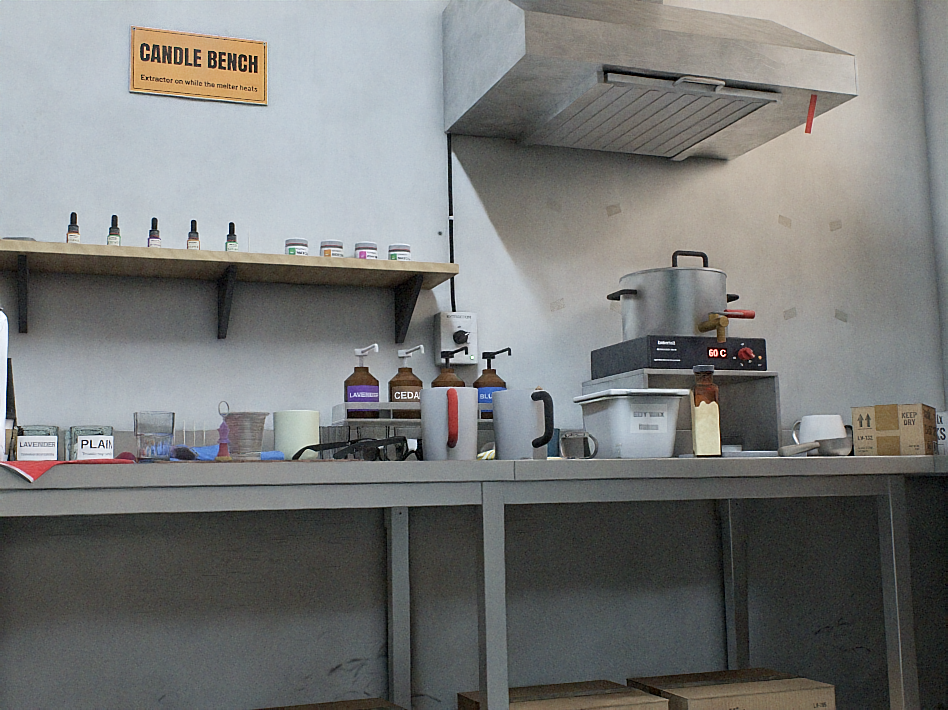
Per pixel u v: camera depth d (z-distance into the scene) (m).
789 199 2.980
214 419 2.397
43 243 2.127
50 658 2.231
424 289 2.596
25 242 2.116
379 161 2.596
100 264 2.242
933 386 3.070
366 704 2.164
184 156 2.443
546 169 2.742
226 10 2.514
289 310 2.481
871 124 3.106
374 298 2.552
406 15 2.664
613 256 2.777
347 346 2.517
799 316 2.946
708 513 2.782
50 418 2.285
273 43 2.543
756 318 2.899
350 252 2.546
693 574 2.747
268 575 2.396
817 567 2.872
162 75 2.440
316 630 2.417
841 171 3.051
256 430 1.798
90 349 2.327
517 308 2.671
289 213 2.508
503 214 2.688
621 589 2.676
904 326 3.061
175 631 2.318
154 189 2.412
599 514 2.680
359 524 2.477
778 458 2.065
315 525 2.444
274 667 2.377
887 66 3.150
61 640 2.242
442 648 2.508
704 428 2.112
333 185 2.551
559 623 2.611
